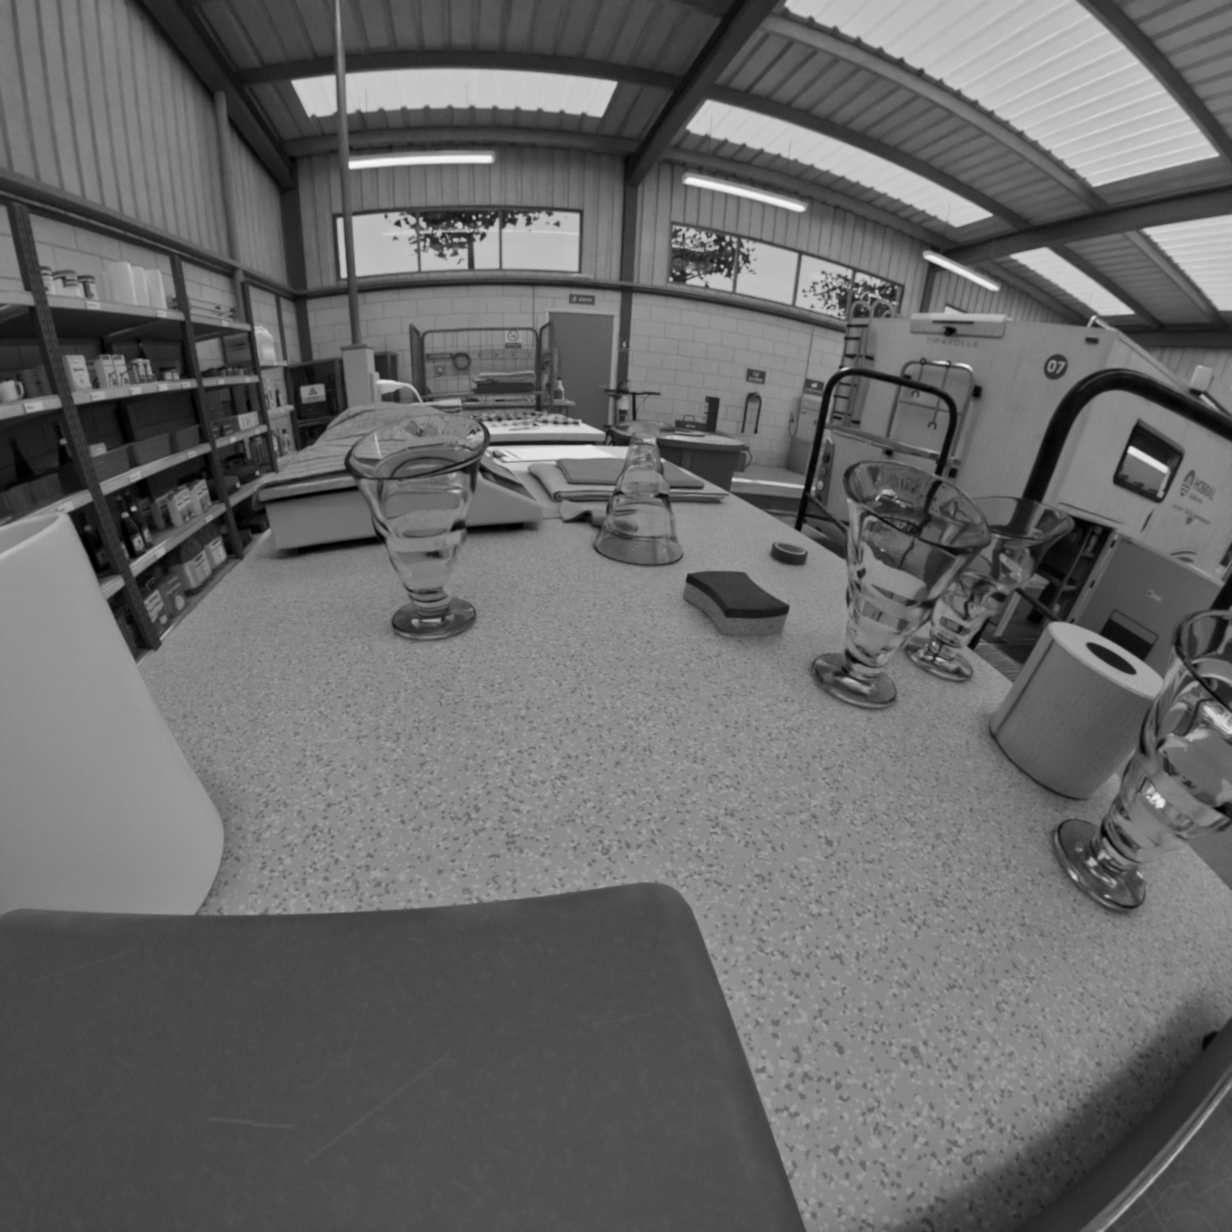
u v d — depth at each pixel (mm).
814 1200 112
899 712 332
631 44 2152
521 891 219
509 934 67
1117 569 2100
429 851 235
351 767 279
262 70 1997
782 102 2619
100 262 1582
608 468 865
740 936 199
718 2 1581
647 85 2567
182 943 60
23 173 932
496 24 1943
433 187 3965
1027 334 1713
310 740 297
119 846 151
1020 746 278
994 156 2424
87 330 1520
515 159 3857
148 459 1822
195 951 60
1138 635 2039
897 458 3022
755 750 297
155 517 2137
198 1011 53
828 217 4449
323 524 555
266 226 3527
